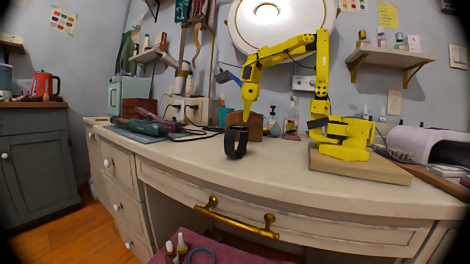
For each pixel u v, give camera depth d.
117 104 0.727
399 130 0.270
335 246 0.134
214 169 0.188
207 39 0.757
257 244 0.704
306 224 0.151
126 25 1.183
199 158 0.223
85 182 0.990
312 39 0.223
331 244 0.136
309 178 0.164
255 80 0.316
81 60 0.884
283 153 0.277
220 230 0.813
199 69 0.795
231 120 0.341
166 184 0.256
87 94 0.993
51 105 0.512
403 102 0.384
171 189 0.248
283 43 0.255
